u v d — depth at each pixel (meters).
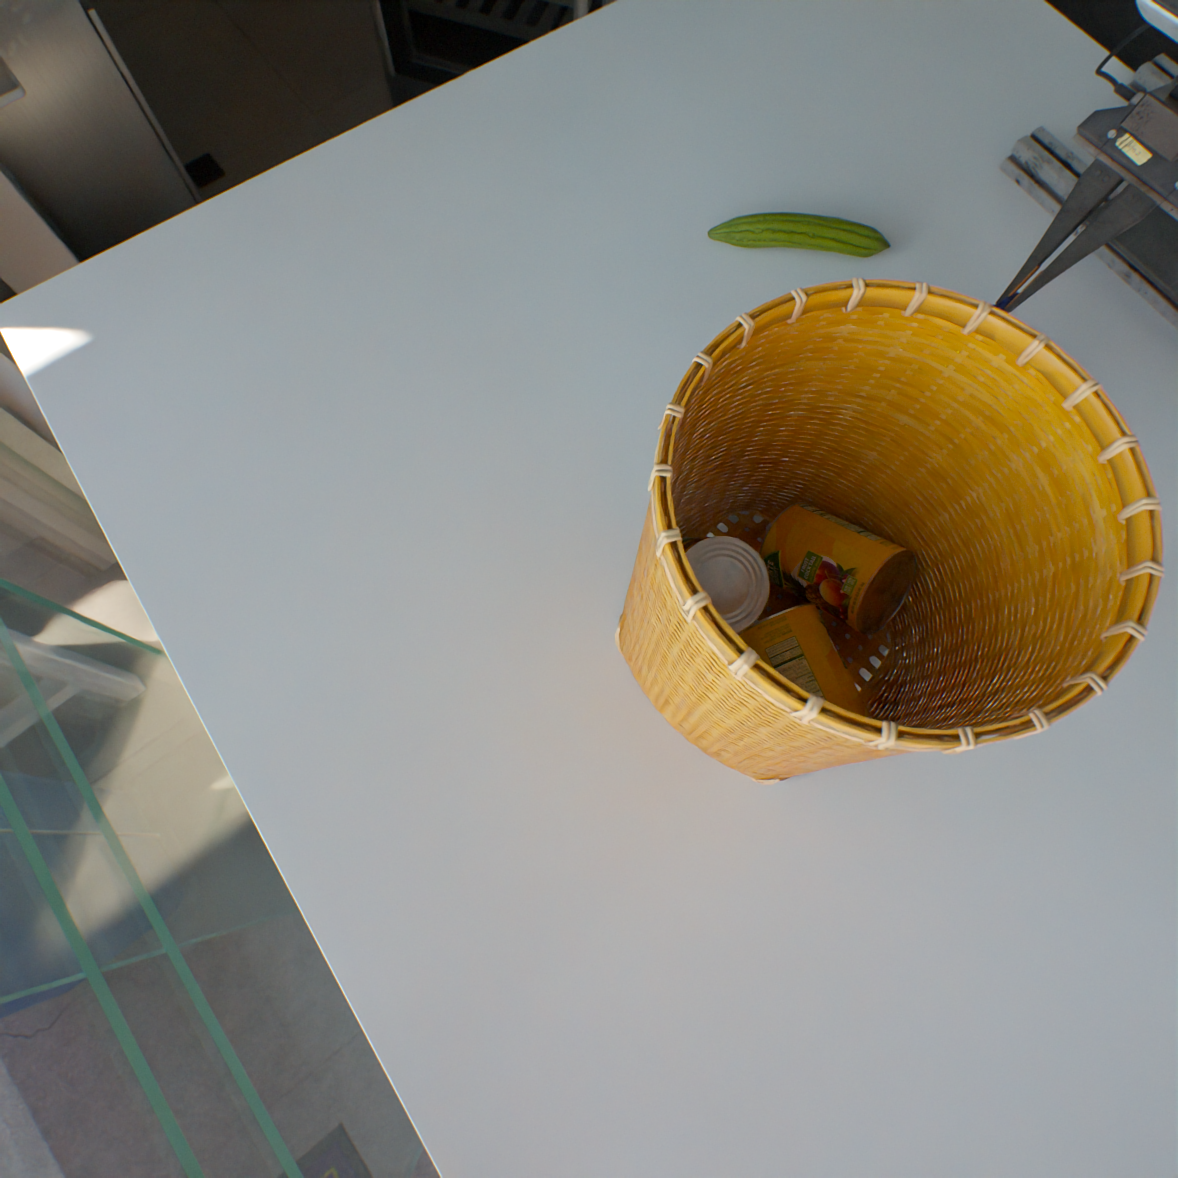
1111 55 0.551
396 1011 0.591
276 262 0.822
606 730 0.662
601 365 0.781
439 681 0.675
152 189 1.580
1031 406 0.444
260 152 2.049
